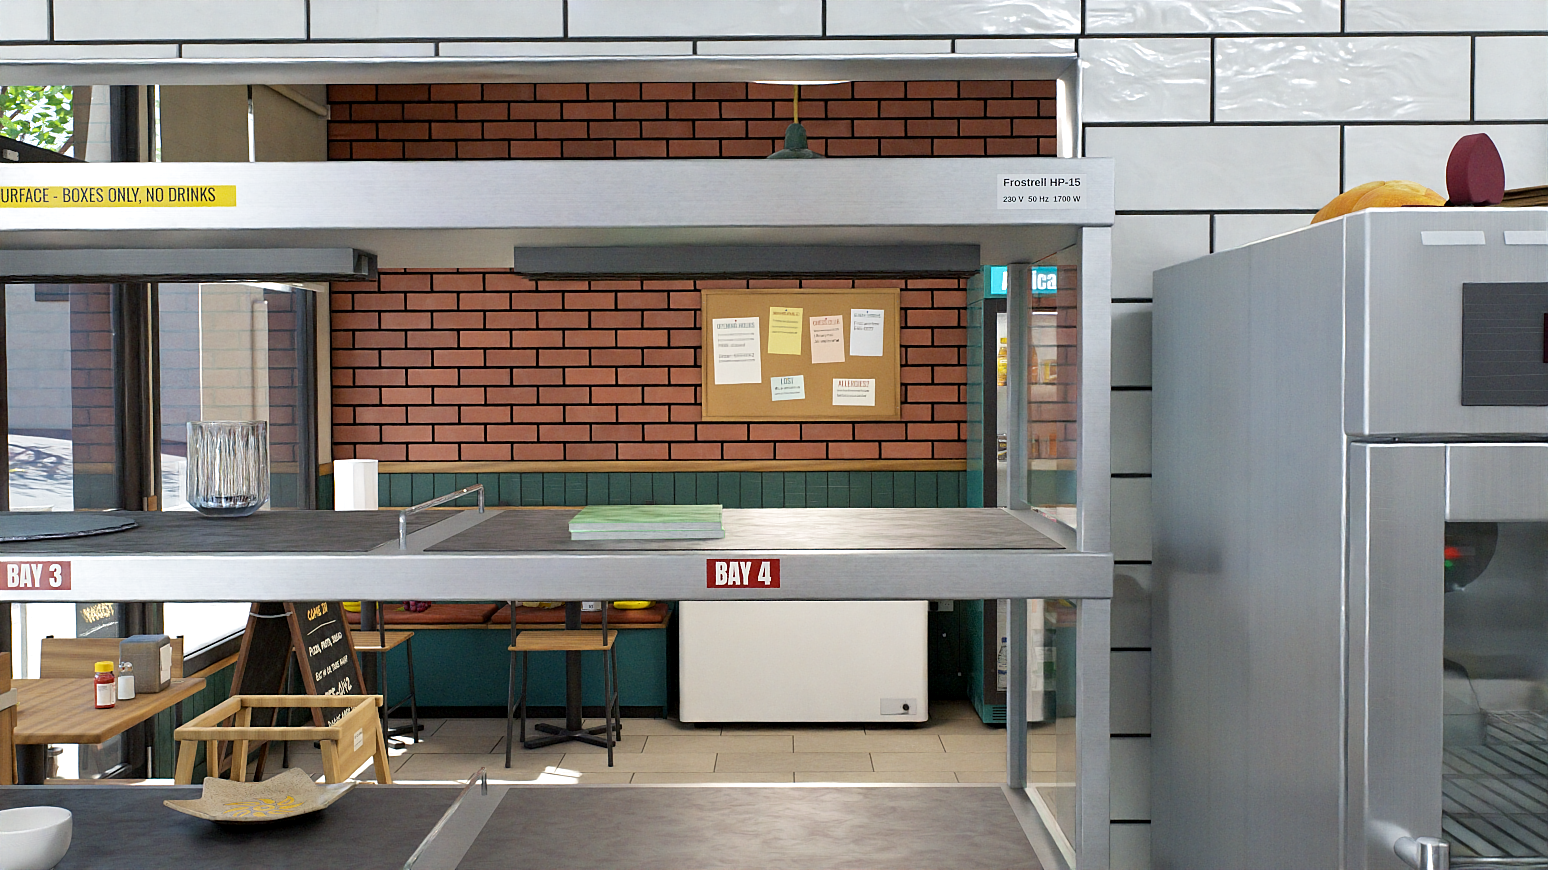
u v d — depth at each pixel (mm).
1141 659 1839
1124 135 1821
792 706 6485
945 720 6688
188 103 5341
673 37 1824
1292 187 1821
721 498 7099
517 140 7061
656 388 7088
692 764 5947
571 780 5718
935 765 5914
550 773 5820
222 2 1825
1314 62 1816
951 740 6320
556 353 7087
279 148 6302
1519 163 1818
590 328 7085
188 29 1826
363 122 7065
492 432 7100
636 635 6715
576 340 7083
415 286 7082
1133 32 1817
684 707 6490
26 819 1812
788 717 6486
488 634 6720
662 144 7052
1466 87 1815
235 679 5167
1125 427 1831
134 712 3456
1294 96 1817
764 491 7097
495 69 1861
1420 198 1488
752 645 6478
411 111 7057
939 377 7074
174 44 1828
